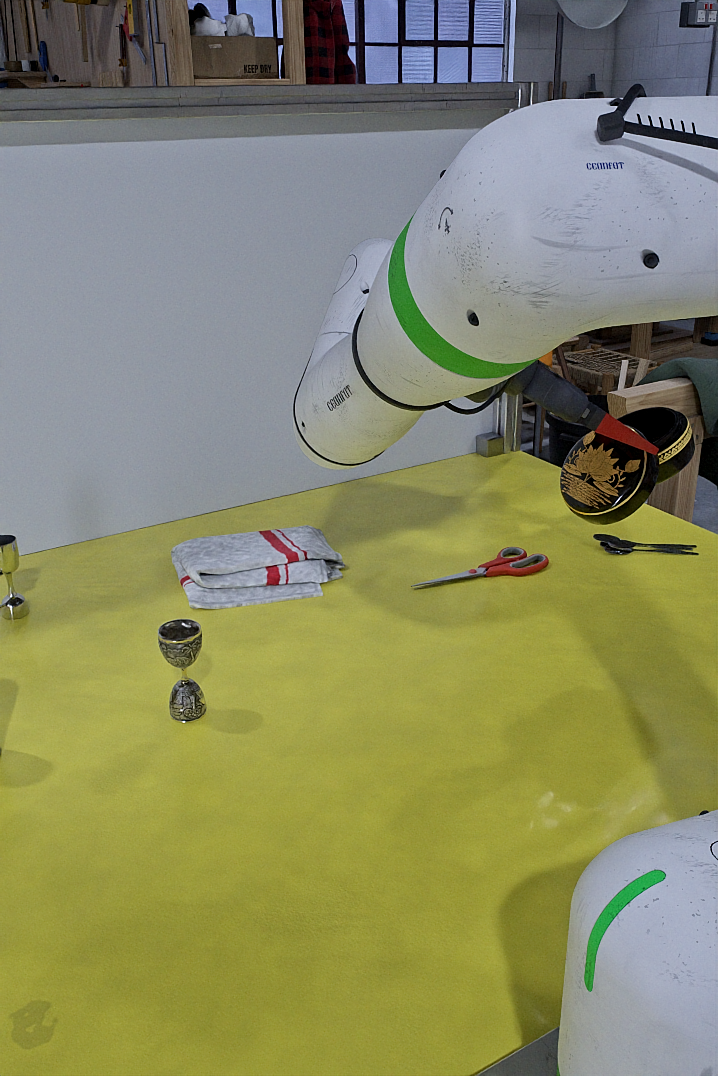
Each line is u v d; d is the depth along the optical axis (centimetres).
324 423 86.7
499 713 106.7
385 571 139.6
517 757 99.5
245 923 80.0
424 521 155.9
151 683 113.7
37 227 132.2
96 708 109.2
